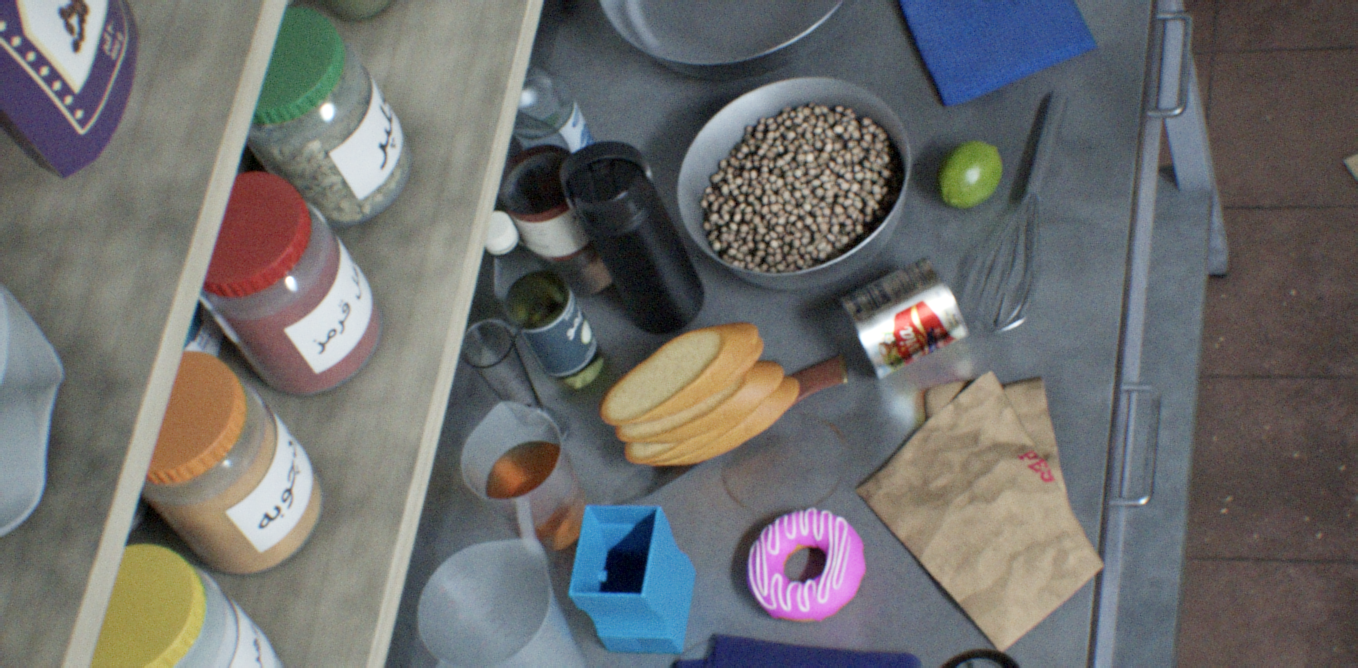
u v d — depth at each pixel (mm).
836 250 2451
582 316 2456
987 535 2293
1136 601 2973
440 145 1967
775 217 2468
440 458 2464
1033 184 2464
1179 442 3063
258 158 1902
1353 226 3386
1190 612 3168
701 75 2601
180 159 1561
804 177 2475
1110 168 2482
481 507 2469
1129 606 2972
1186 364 3114
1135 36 2554
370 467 1831
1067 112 2528
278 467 1756
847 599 2295
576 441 2480
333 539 1808
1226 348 3342
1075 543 2268
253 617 1792
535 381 2528
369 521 1808
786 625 2321
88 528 1437
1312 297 3348
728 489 2409
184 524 1754
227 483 1720
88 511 1443
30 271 1546
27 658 1403
